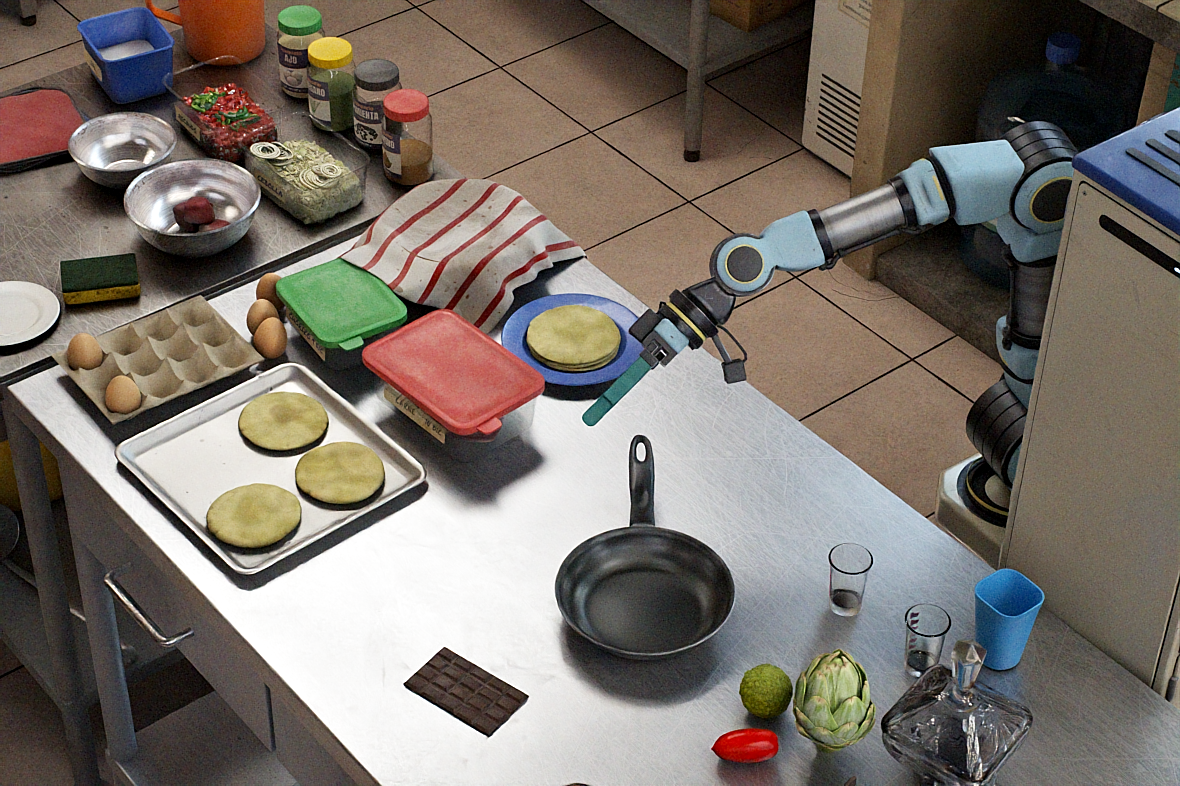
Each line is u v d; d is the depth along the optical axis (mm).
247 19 3417
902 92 4261
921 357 4346
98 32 3406
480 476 2727
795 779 2376
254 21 3432
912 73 4250
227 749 3278
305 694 2453
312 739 2476
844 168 4775
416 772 2373
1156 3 3608
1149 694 2479
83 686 3326
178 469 2725
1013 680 2490
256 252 3098
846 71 4644
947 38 4263
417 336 2815
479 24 5256
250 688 2573
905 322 4428
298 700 2451
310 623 2535
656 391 2856
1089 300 2340
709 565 2580
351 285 2909
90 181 3218
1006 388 2848
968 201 2547
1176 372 2274
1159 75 3702
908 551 2642
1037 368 2455
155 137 3251
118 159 3254
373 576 2593
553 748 2401
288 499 2672
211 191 3157
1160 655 2470
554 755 2394
